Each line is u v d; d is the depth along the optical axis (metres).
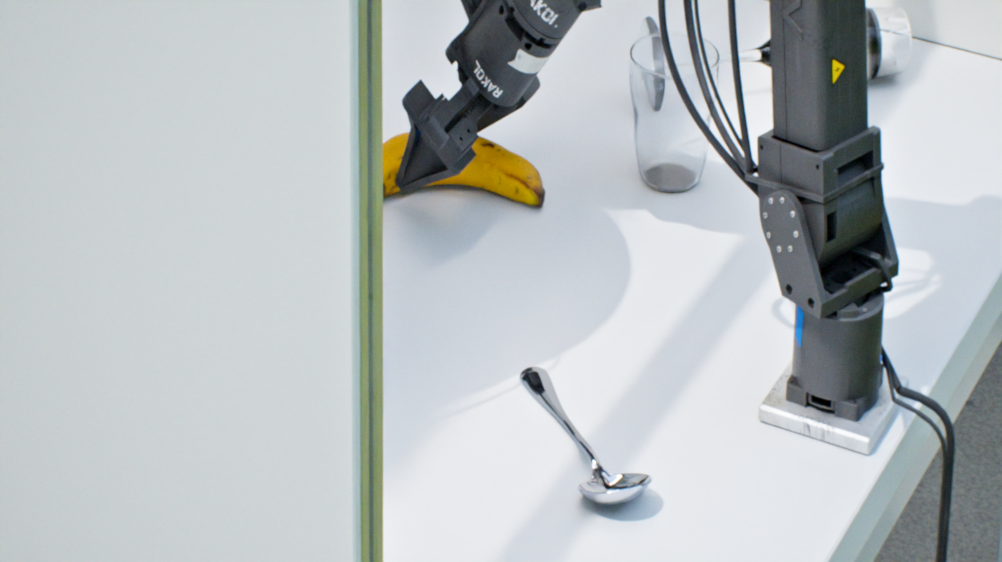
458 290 2.063
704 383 1.969
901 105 2.315
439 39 2.396
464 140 2.079
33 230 1.190
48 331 1.203
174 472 1.195
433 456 1.889
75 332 1.197
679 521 1.834
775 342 2.014
